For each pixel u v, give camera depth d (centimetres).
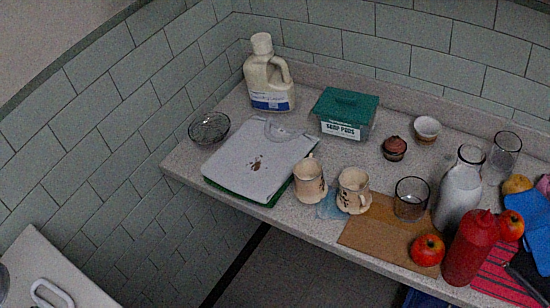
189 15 106.8
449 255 72.0
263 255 190.0
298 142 105.6
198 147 115.5
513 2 69.9
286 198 98.3
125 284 120.6
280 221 94.1
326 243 88.4
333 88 109.7
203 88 123.3
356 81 113.4
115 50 90.2
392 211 90.2
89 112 90.0
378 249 84.4
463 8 79.2
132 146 106.0
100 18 83.3
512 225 75.1
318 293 172.5
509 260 76.2
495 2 73.0
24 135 76.1
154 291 135.1
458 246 66.8
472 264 67.0
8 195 76.3
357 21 99.5
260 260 188.4
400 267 81.1
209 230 153.4
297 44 117.5
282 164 101.0
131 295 124.7
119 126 99.7
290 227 92.8
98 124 93.7
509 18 73.5
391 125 109.3
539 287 68.2
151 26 96.9
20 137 75.3
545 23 68.1
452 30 85.2
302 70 122.6
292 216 94.4
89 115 90.3
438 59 93.5
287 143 106.4
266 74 109.2
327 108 104.5
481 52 84.4
